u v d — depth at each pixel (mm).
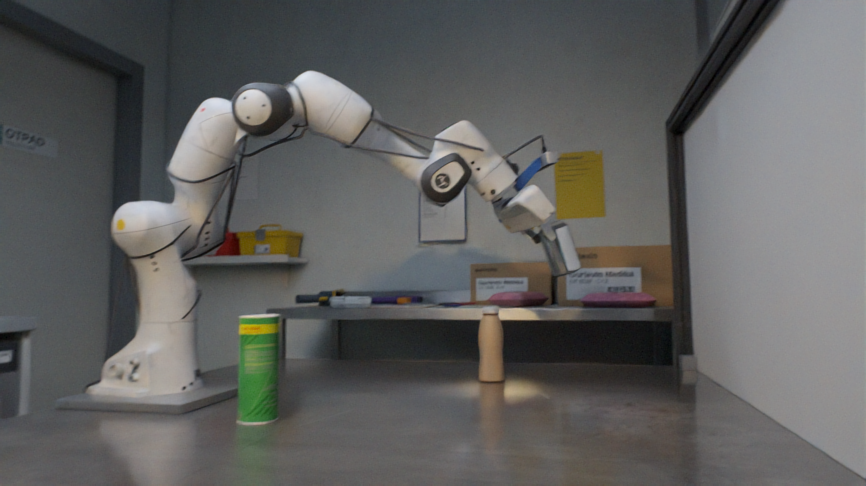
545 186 2563
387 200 2747
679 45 2466
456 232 2620
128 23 2857
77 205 2638
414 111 2748
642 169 2465
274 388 973
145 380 1132
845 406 696
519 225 1244
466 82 2694
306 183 2863
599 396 1161
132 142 2845
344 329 2751
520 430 892
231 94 3013
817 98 748
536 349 2517
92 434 893
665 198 2432
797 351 838
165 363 1144
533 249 2555
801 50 794
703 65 1185
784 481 650
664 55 2478
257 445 821
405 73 2775
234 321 2904
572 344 2481
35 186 2436
